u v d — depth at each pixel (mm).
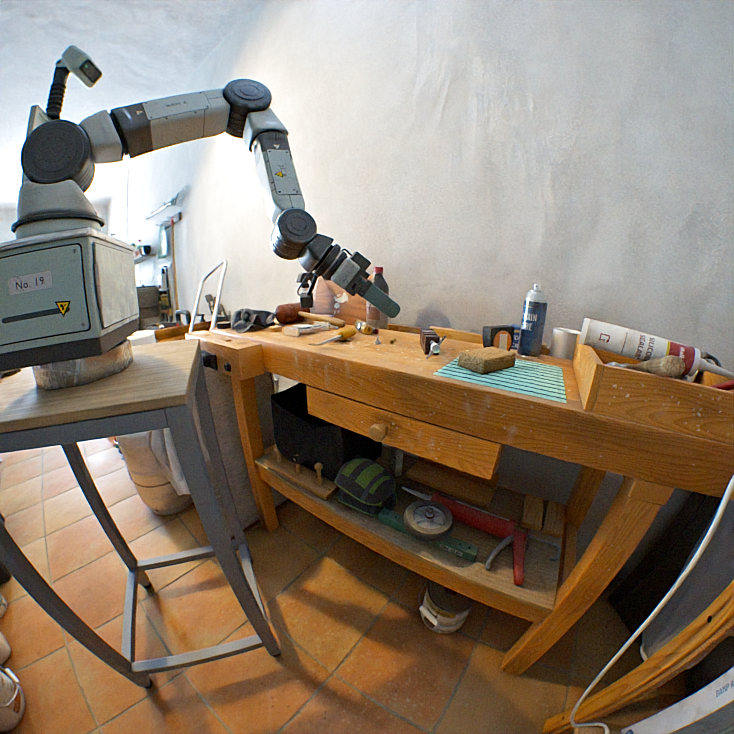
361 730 412
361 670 579
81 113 1366
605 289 631
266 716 424
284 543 1033
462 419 456
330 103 944
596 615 633
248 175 1334
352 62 826
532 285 751
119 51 916
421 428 509
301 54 920
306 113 1022
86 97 1206
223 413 1003
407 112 794
